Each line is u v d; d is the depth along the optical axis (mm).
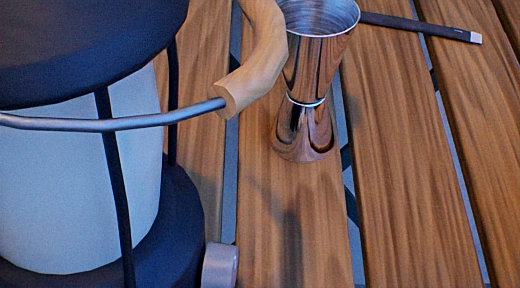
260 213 397
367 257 379
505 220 398
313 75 387
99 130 206
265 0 258
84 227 268
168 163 342
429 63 930
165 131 442
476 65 501
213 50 502
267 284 363
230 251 326
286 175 418
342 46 376
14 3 209
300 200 405
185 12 241
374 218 397
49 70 207
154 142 278
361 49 509
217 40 511
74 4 214
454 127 460
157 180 295
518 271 372
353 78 485
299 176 418
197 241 316
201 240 319
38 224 261
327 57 376
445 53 509
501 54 512
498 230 392
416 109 464
